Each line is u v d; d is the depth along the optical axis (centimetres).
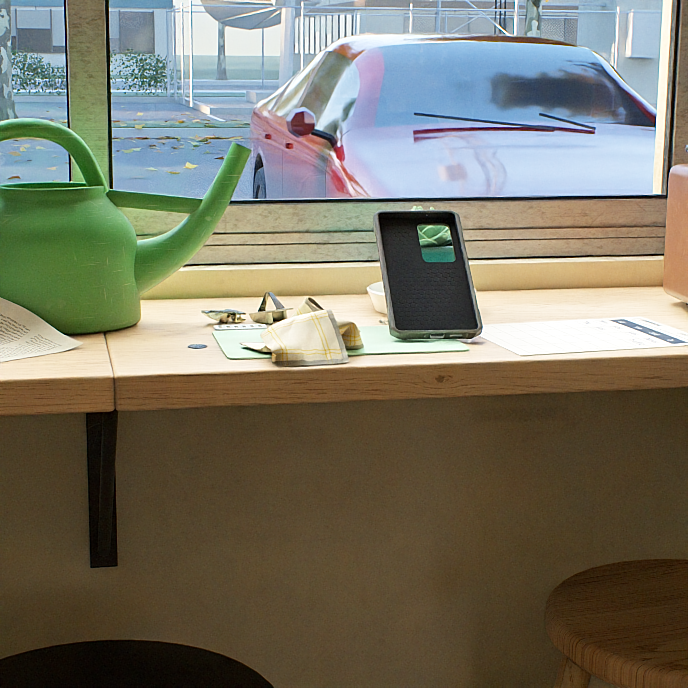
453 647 168.2
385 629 165.9
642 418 167.2
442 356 124.8
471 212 161.4
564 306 149.9
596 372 125.4
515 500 165.9
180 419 155.6
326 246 158.1
